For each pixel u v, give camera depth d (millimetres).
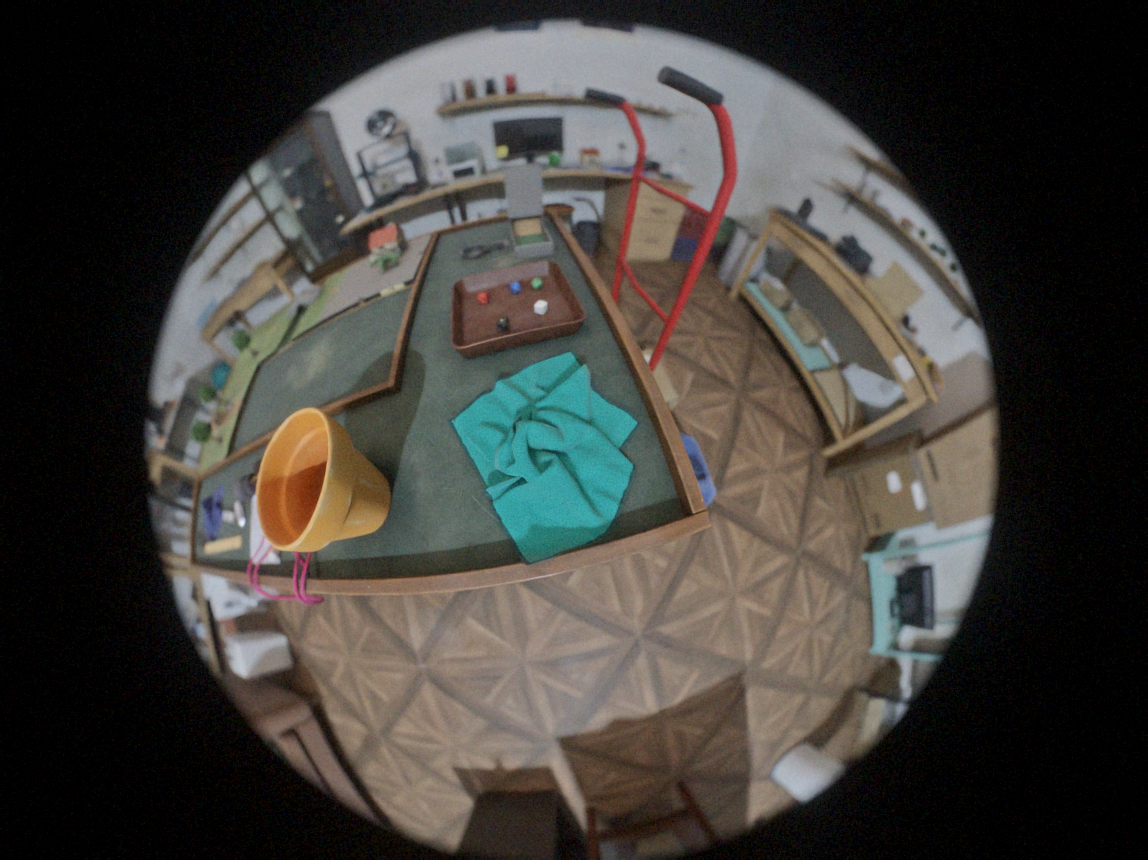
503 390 306
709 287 1678
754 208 1319
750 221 1448
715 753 515
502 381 308
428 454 287
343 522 162
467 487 274
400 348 330
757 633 783
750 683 678
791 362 1416
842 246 639
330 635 682
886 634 515
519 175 348
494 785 448
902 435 769
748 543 953
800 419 1226
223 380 940
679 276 1702
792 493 1043
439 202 1246
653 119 827
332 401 315
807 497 1033
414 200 854
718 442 1140
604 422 307
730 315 1547
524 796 403
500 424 300
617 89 596
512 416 305
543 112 760
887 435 896
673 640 801
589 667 761
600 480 275
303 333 379
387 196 779
